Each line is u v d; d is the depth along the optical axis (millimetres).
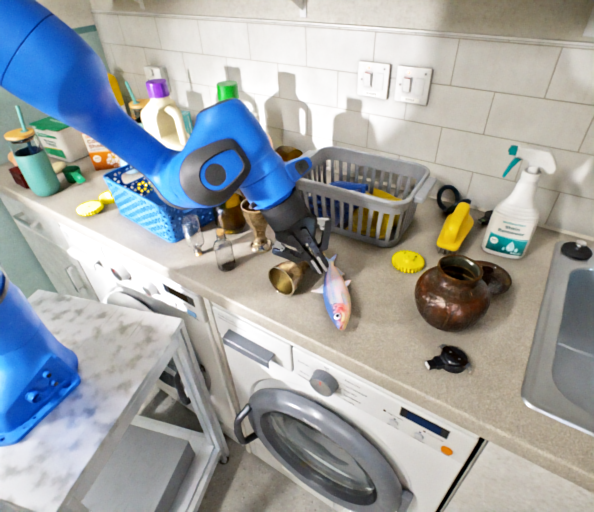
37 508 612
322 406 847
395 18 887
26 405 717
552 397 597
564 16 725
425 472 786
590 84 752
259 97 1218
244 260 887
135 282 1064
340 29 961
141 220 990
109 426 718
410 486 874
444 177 1030
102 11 1384
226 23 1131
